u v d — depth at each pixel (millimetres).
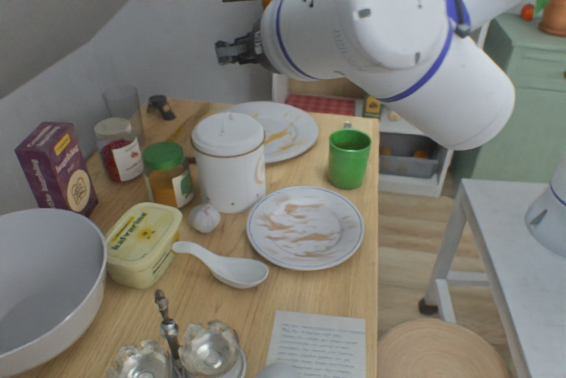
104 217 730
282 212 748
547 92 1520
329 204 759
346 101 1968
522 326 766
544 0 1328
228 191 721
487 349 870
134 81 2154
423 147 2094
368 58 325
